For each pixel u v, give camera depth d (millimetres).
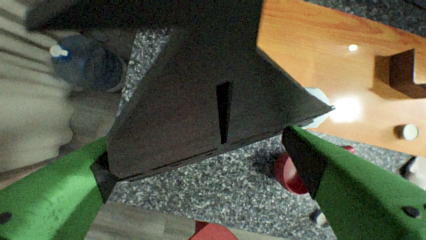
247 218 423
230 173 419
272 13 409
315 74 417
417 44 423
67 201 67
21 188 64
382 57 421
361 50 419
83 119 1294
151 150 59
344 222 71
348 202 69
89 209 79
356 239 65
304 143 100
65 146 1295
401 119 427
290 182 409
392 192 62
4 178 966
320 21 413
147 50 404
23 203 57
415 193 61
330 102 420
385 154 430
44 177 70
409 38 422
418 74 425
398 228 51
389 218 54
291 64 414
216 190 419
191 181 416
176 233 1341
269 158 421
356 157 84
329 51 416
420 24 424
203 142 75
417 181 416
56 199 62
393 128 427
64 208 65
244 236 1359
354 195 66
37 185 66
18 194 61
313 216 429
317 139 102
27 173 1092
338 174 75
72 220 69
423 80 426
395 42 421
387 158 431
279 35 411
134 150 52
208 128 55
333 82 419
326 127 421
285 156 368
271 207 425
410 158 433
